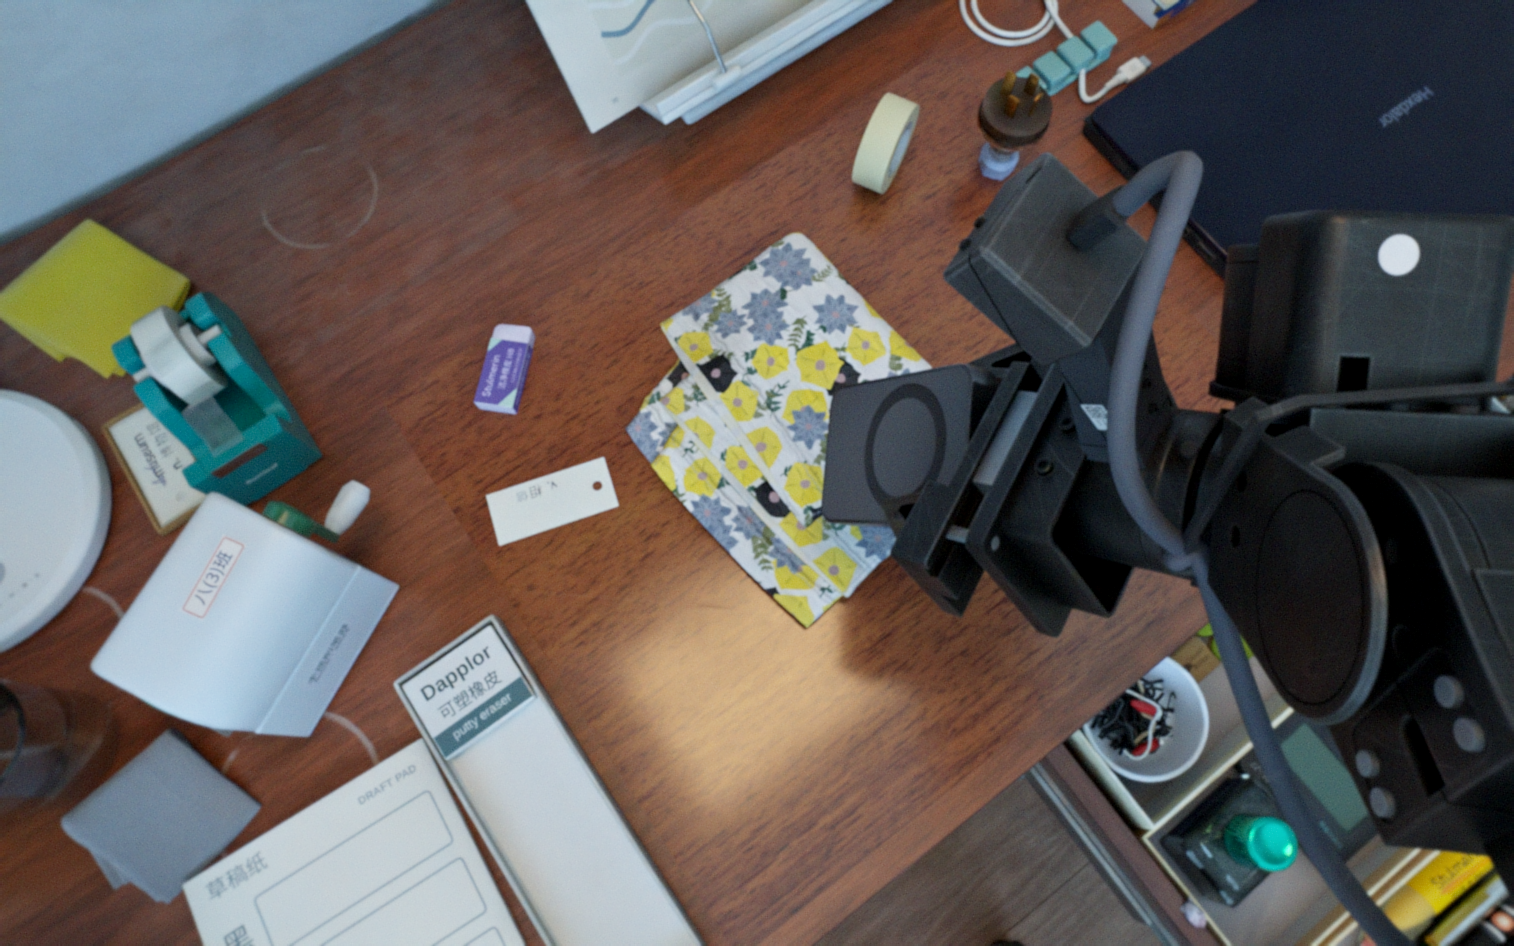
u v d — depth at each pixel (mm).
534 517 560
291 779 520
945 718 526
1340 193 607
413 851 504
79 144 613
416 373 592
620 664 535
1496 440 257
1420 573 207
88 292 600
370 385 590
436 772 516
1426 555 205
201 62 618
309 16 638
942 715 526
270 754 524
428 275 613
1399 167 612
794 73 659
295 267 615
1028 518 335
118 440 576
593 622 542
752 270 601
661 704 529
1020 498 342
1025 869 1193
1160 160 250
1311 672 225
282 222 625
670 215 626
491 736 524
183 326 539
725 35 612
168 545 560
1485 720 187
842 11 612
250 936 492
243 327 593
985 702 528
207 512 451
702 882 501
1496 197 605
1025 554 350
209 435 561
